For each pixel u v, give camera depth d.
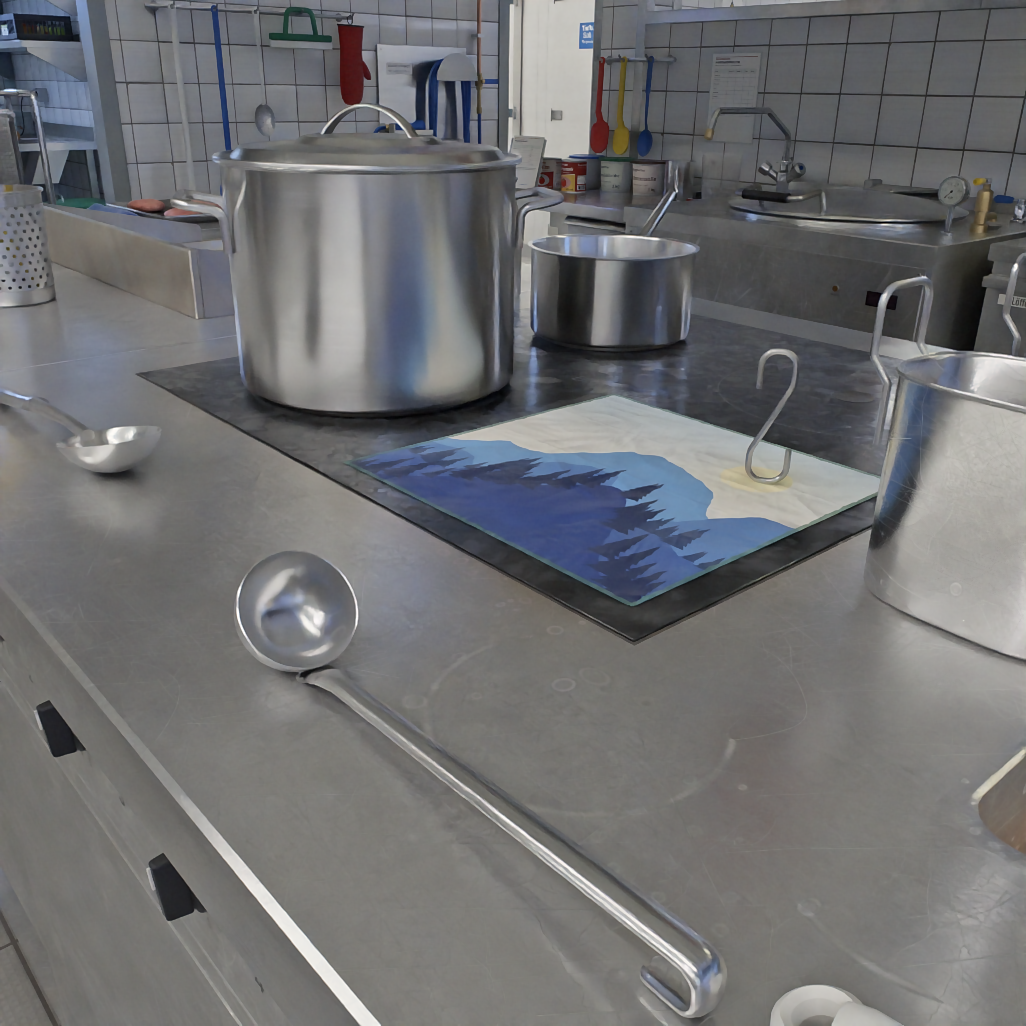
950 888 0.383
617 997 0.335
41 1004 1.415
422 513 0.709
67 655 0.530
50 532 0.673
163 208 2.318
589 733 0.472
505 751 0.458
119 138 3.946
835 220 2.584
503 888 0.380
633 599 0.592
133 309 1.334
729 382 1.039
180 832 0.428
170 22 3.878
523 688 0.507
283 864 0.390
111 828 0.674
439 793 0.430
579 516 0.706
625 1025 0.325
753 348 1.178
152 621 0.564
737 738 0.470
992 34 2.873
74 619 0.565
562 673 0.520
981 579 0.539
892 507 0.577
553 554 0.648
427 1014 0.328
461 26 4.824
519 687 0.507
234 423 0.890
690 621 0.573
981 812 0.439
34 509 0.708
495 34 4.968
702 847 0.402
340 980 0.340
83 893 0.835
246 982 0.518
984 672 0.527
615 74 3.958
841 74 3.248
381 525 0.691
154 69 3.957
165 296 1.339
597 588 0.605
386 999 0.333
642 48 3.823
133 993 0.779
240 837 0.403
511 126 7.335
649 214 2.900
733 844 0.404
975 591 0.543
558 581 0.614
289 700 0.494
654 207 2.944
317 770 0.444
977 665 0.533
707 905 0.374
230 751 0.455
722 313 1.366
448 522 0.695
